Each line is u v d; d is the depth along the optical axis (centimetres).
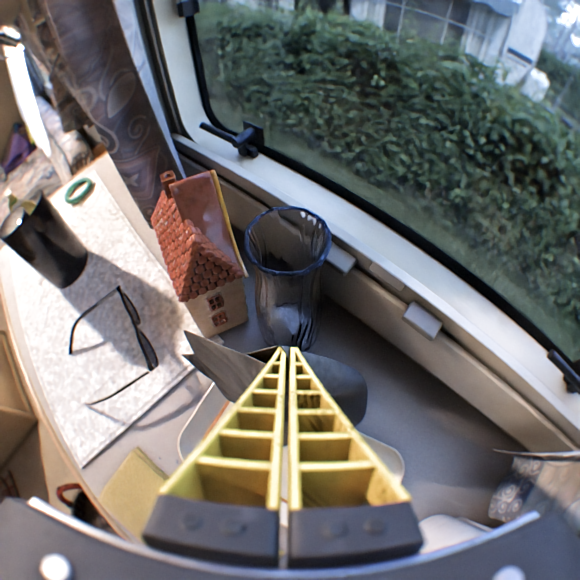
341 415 8.5
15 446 82.6
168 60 27.8
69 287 41.4
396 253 29.5
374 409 33.7
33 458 83.5
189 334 19.6
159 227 30.1
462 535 17.8
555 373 22.1
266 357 17.6
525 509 16.5
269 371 12.0
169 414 33.0
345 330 39.0
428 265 28.8
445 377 30.4
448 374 29.4
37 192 88.4
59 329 37.5
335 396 30.9
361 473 6.1
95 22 15.4
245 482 6.1
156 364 33.8
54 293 40.8
